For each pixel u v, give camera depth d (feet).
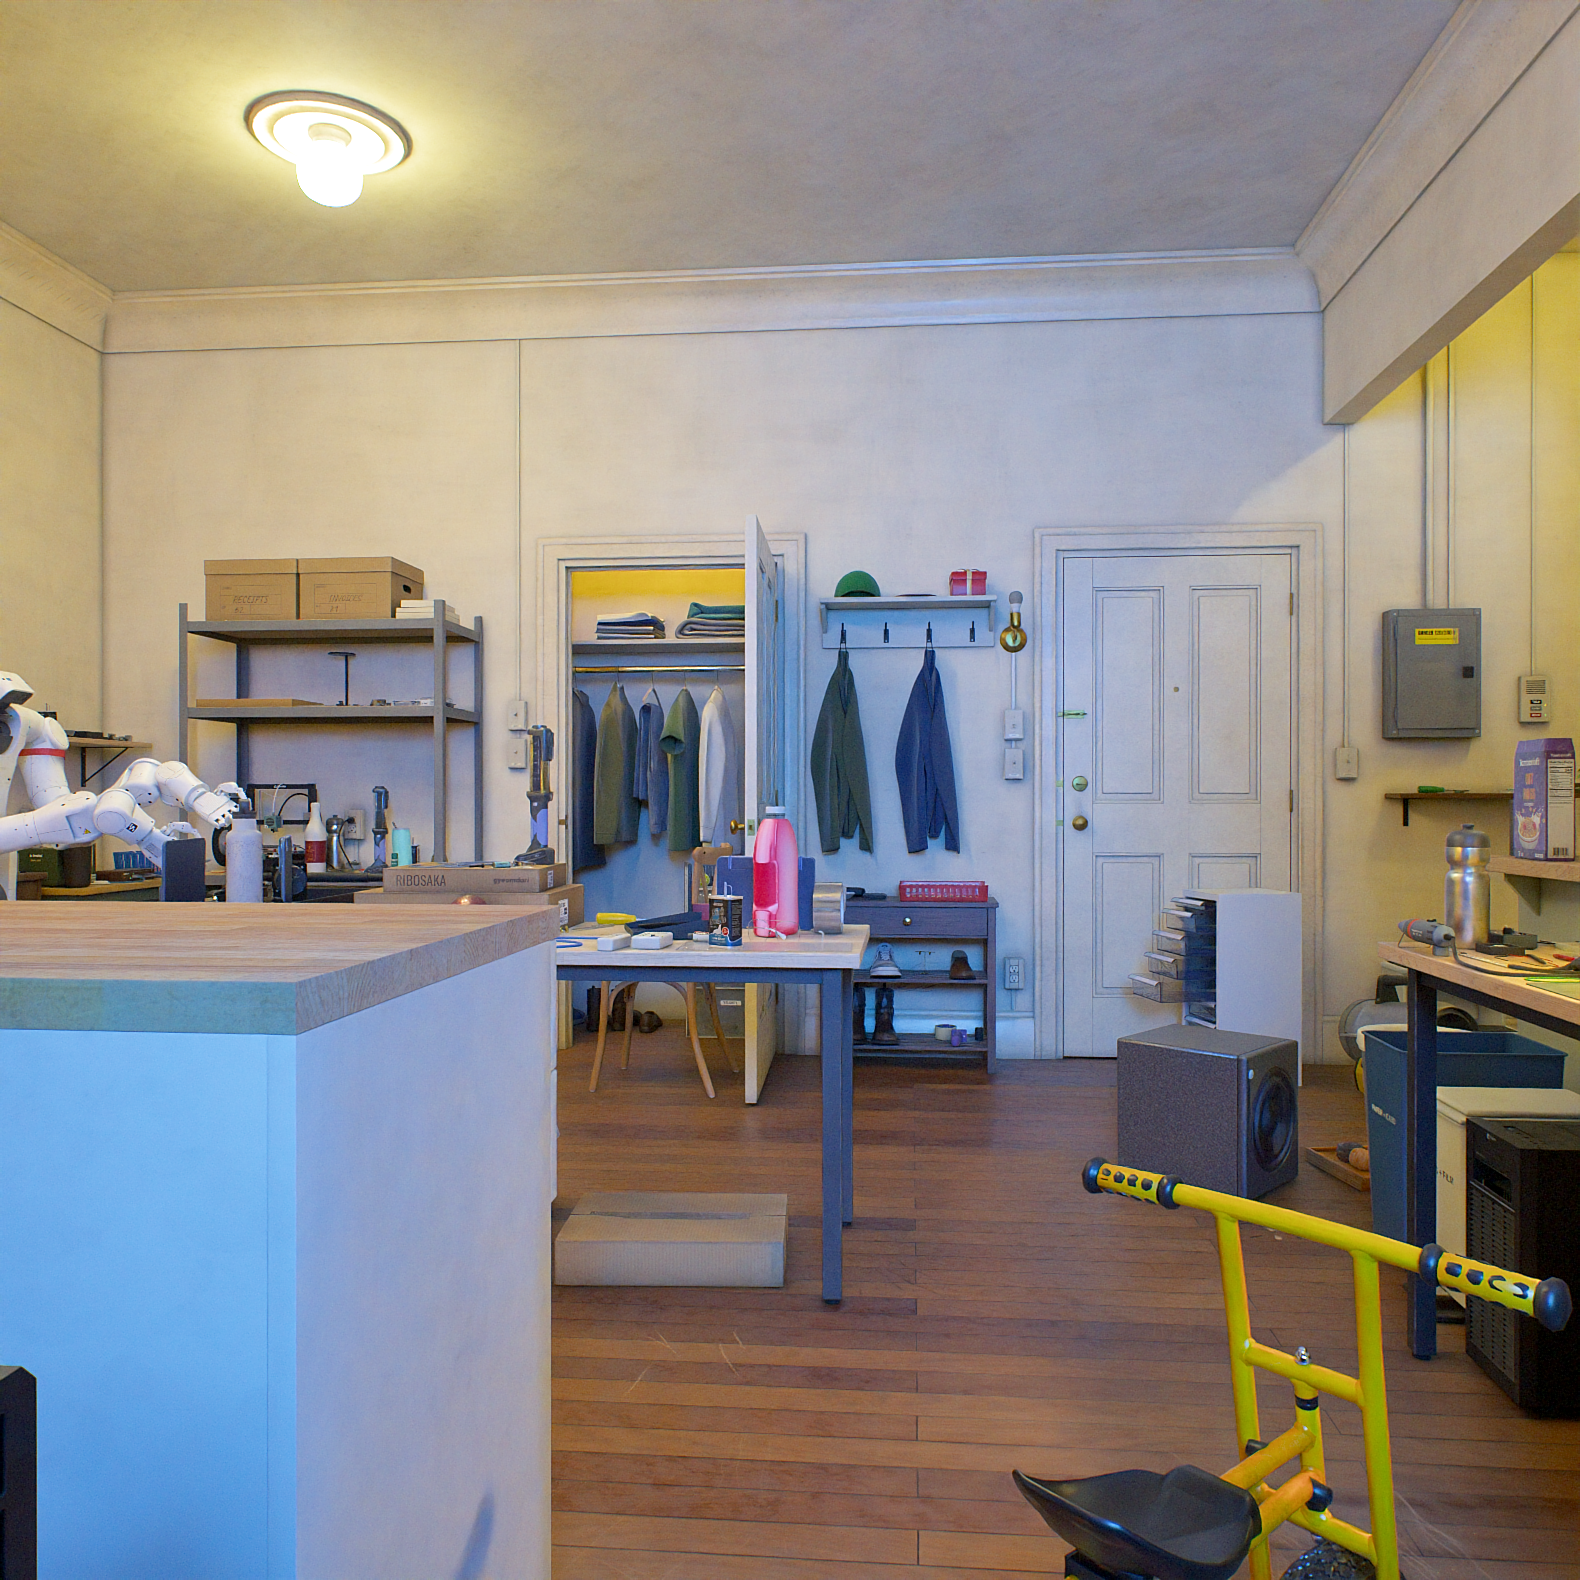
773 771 16.851
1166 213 15.186
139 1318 2.985
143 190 14.609
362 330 17.671
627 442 17.417
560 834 17.524
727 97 12.673
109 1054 2.990
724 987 18.369
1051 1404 7.255
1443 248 12.808
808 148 13.667
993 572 16.968
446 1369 3.863
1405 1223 9.251
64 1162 3.003
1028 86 12.478
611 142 13.542
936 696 16.786
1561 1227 7.074
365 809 17.777
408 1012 3.580
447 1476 3.871
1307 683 16.564
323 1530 3.077
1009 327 16.937
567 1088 15.172
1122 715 16.839
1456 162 12.503
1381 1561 3.922
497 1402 4.321
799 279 16.802
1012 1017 16.936
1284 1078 11.347
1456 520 16.422
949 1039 16.441
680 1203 9.847
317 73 12.253
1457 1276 3.577
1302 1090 15.064
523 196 14.756
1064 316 16.813
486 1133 4.212
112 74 12.270
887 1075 15.883
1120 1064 11.633
